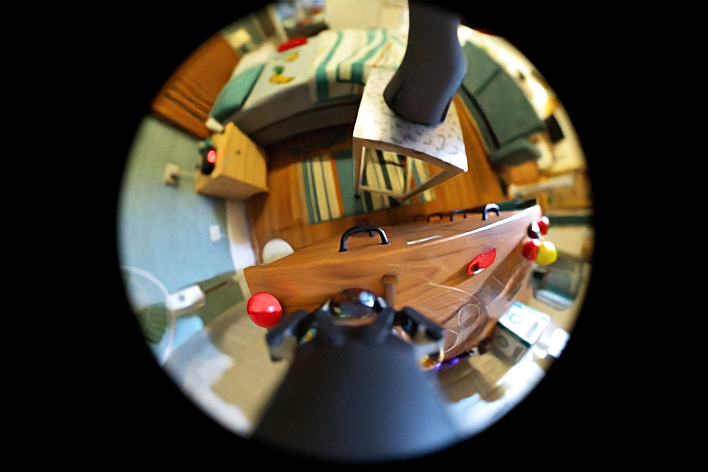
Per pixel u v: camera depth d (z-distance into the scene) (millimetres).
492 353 131
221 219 671
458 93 806
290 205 976
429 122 254
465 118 933
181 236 319
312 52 386
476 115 768
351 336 70
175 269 244
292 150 908
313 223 972
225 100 298
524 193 749
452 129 267
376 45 336
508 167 939
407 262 156
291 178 971
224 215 705
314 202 967
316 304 159
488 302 157
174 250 260
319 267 157
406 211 971
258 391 118
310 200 966
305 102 545
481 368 112
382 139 271
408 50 97
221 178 467
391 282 154
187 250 351
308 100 535
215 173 415
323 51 354
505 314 153
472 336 160
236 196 775
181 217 325
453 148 269
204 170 363
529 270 155
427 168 960
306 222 976
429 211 969
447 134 268
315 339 64
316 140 962
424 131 269
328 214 968
